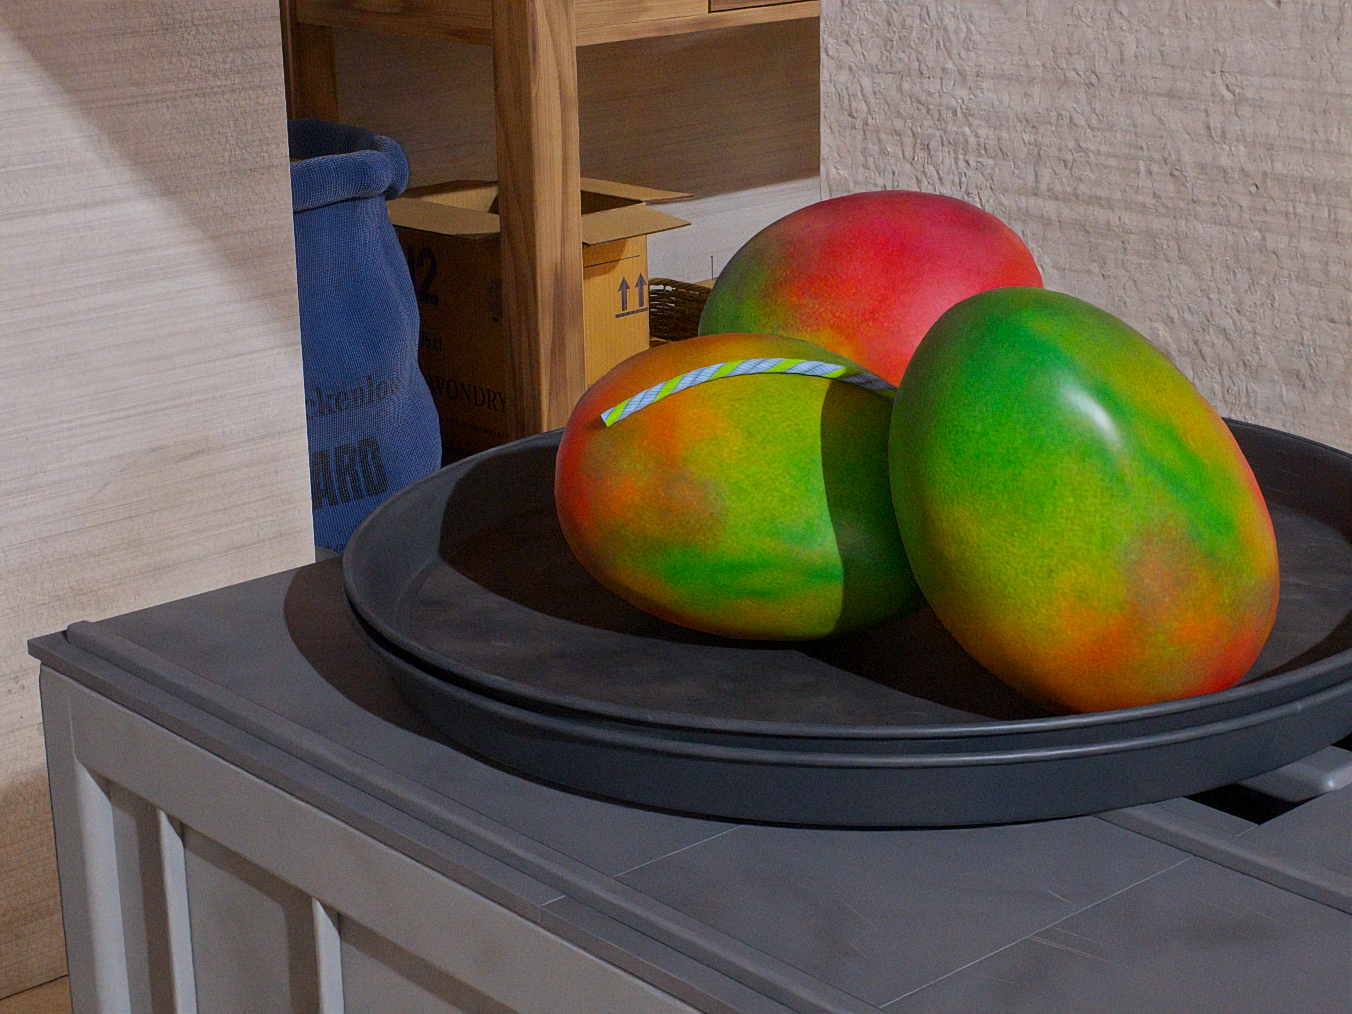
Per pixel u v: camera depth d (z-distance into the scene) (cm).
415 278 297.8
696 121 349.9
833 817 62.2
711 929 57.1
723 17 279.7
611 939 58.0
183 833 74.6
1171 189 95.2
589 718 63.4
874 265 83.8
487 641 73.3
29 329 190.8
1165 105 94.6
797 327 84.1
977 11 100.5
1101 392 59.2
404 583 78.5
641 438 68.4
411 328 260.8
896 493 63.7
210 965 75.1
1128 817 63.0
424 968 65.8
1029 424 59.3
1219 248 94.1
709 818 64.3
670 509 67.8
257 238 202.8
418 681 67.1
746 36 352.9
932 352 62.0
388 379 256.2
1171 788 63.0
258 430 206.7
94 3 188.8
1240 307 94.0
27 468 193.2
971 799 61.6
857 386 69.4
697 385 68.9
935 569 62.8
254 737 70.1
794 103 362.0
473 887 61.7
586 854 62.4
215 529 205.9
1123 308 98.1
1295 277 91.9
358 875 65.9
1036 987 55.4
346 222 251.2
